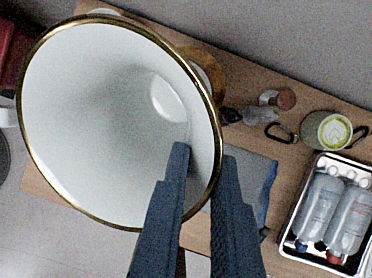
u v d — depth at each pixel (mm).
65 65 148
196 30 498
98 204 182
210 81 281
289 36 370
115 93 216
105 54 143
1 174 1406
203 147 136
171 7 431
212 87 285
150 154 221
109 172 195
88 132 196
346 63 383
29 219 1498
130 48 128
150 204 104
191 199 149
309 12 289
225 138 558
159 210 103
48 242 1520
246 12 349
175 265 86
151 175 192
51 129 173
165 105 293
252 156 565
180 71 118
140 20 521
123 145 220
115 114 225
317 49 375
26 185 558
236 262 93
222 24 422
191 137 152
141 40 118
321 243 594
